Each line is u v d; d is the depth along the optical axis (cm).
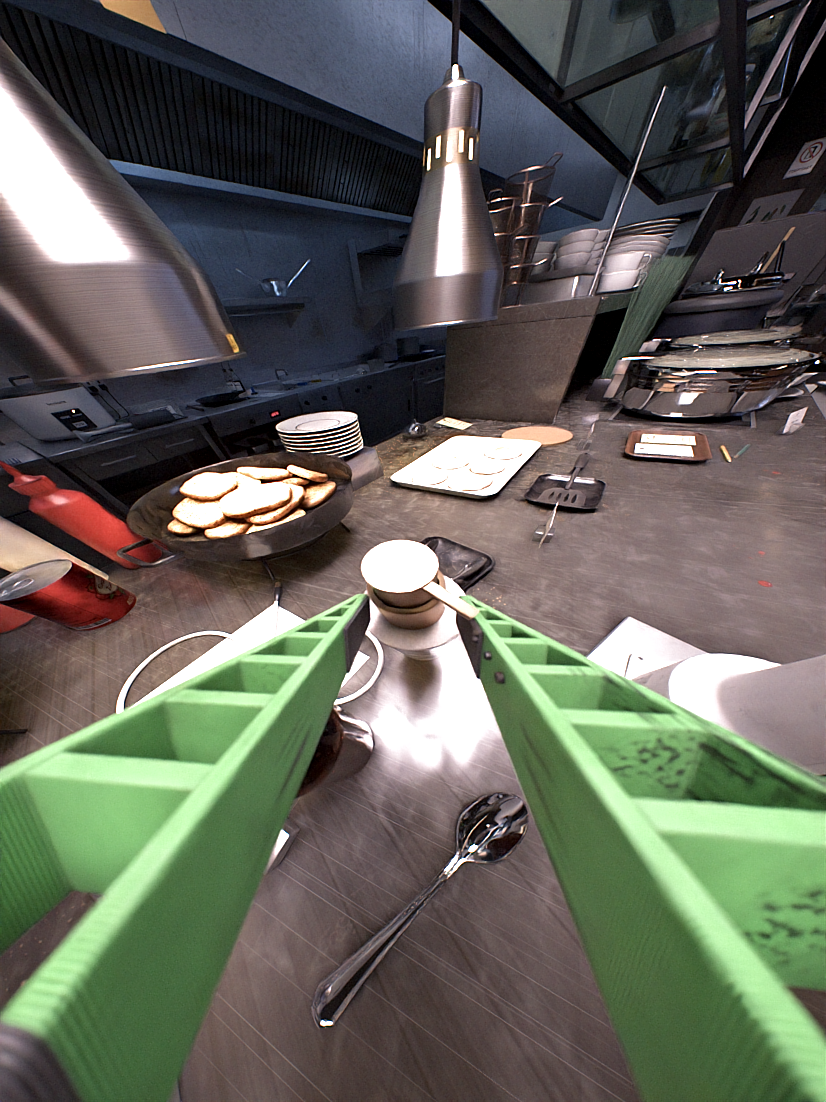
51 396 134.8
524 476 64.3
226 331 23.6
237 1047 15.5
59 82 116.4
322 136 178.1
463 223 36.9
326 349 278.4
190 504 41.7
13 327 17.9
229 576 46.8
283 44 97.3
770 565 37.7
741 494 50.8
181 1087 14.8
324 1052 15.1
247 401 192.9
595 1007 15.4
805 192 311.1
